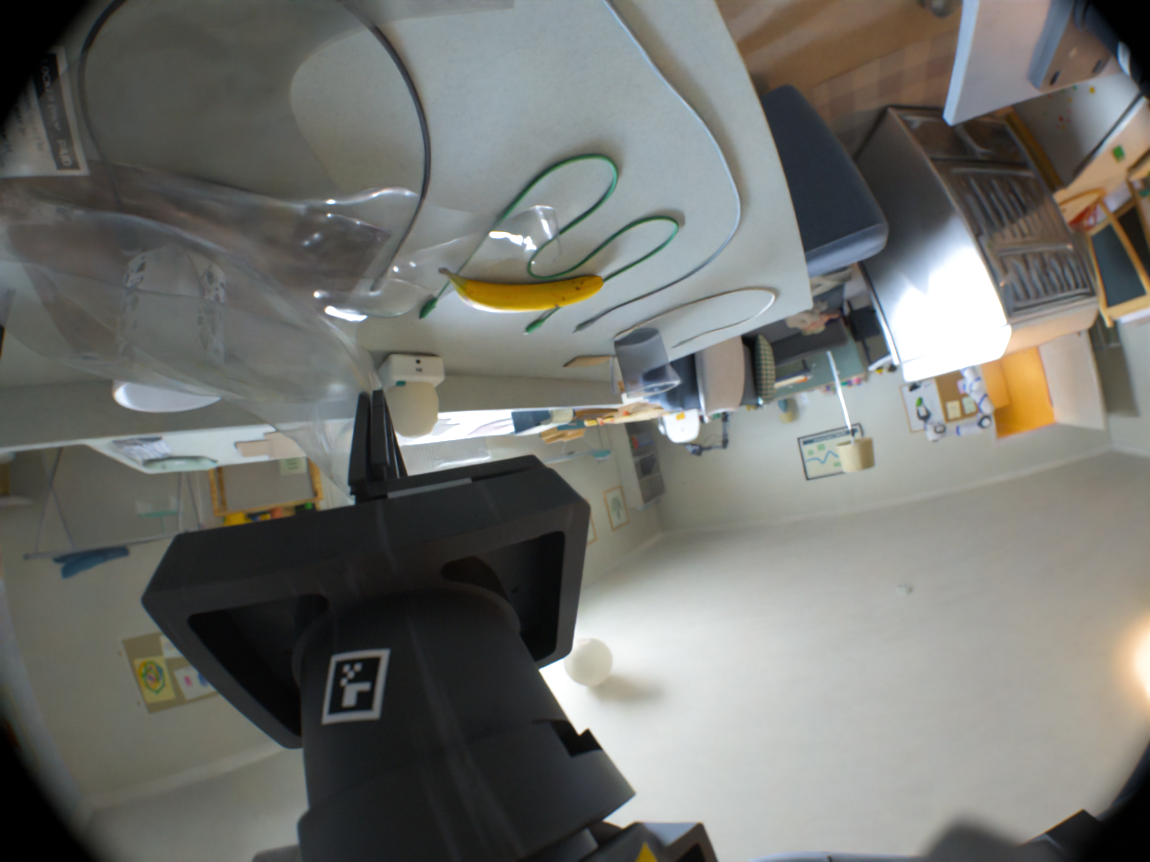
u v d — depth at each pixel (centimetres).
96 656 59.6
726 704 145.2
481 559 8.6
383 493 7.6
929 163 61.5
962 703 74.4
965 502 241.0
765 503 436.9
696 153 20.0
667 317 54.1
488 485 8.0
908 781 58.9
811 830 60.2
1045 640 67.8
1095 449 151.1
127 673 71.7
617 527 460.0
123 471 103.5
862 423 349.3
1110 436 136.2
